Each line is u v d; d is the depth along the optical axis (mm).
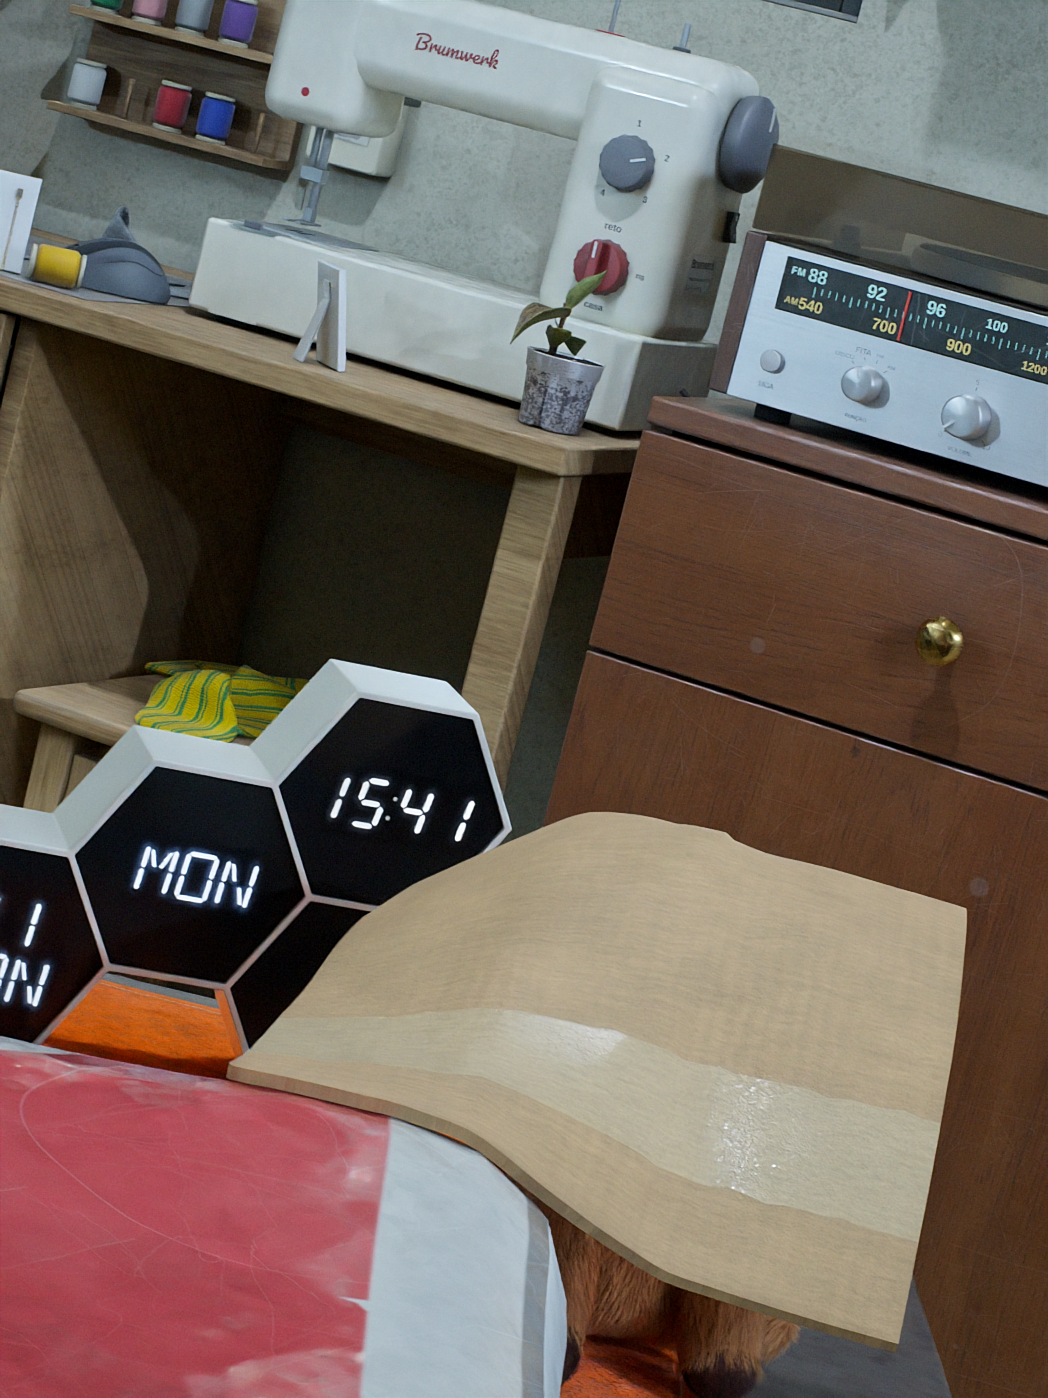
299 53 2872
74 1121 981
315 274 2842
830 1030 1140
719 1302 1204
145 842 1387
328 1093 1046
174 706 2851
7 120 3355
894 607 2551
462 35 2817
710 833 1230
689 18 3083
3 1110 977
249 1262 915
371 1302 902
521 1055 1102
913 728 2551
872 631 2558
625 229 2758
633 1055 1117
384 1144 1009
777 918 1187
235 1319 879
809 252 2604
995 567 2520
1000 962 2536
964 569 2529
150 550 3078
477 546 3193
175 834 1390
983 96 2986
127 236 3096
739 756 2604
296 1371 852
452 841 1417
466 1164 1019
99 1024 1471
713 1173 1092
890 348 2584
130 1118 991
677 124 2736
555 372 2675
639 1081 1109
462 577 3201
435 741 1406
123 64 3287
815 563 2572
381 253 2949
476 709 2684
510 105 2808
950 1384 2571
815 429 2679
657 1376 1231
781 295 2613
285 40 2877
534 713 3182
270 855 1401
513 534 2664
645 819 1292
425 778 1408
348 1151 997
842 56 3032
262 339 2837
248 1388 837
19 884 1379
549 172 3143
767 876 1214
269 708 2900
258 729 2868
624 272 2752
